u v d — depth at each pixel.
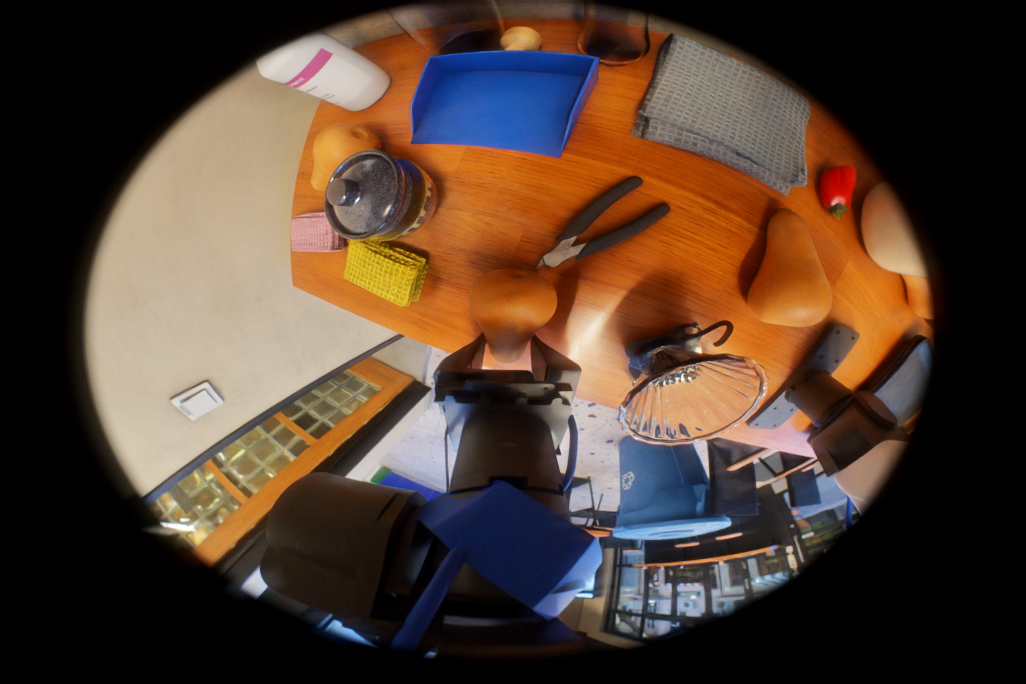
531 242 0.177
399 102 0.122
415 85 0.108
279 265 0.305
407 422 1.526
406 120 0.134
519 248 0.182
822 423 0.100
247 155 0.132
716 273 0.144
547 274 0.188
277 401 0.404
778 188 0.085
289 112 0.126
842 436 0.063
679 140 0.094
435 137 0.140
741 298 0.145
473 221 0.179
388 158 0.103
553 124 0.116
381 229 0.134
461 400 0.121
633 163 0.121
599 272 0.175
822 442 0.081
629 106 0.093
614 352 0.207
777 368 0.158
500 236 0.181
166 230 0.094
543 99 0.104
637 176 0.126
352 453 0.981
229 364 0.264
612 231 0.148
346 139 0.111
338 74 0.063
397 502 0.061
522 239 0.178
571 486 1.946
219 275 0.202
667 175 0.119
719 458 0.727
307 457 0.808
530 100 0.106
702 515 0.575
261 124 0.110
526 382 0.121
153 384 0.118
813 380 0.126
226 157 0.108
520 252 0.184
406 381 1.640
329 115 0.134
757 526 1.034
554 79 0.089
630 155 0.118
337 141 0.108
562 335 0.213
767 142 0.064
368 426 1.195
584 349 0.214
